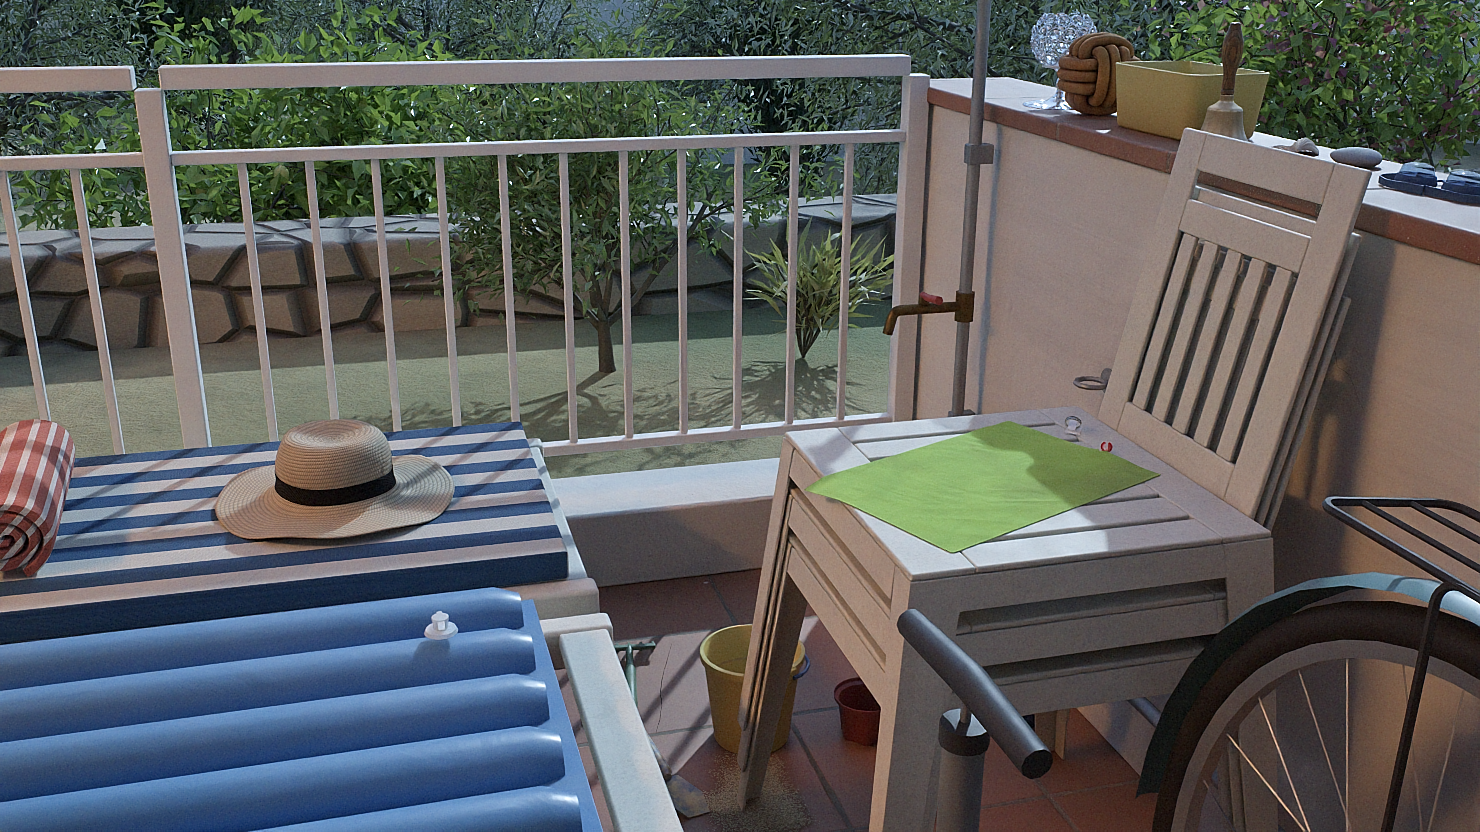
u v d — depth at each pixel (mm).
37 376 2236
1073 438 1685
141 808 1234
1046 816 1894
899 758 1364
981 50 2173
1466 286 1311
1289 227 1480
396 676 1480
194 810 1241
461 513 1961
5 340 3908
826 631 2391
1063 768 2003
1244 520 1450
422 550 1843
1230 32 1712
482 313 4259
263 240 4069
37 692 1407
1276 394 1449
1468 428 1324
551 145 2331
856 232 4511
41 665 1480
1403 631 1088
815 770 1993
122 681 1428
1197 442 1567
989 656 1373
